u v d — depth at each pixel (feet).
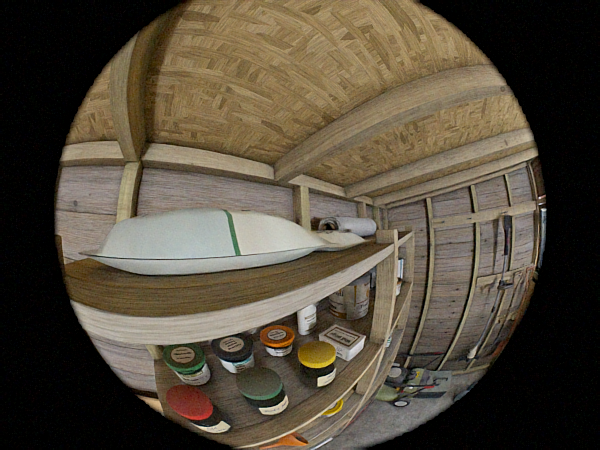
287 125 0.924
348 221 1.617
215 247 0.373
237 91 0.572
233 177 1.265
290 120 0.878
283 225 0.593
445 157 1.173
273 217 0.609
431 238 2.954
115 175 0.503
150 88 0.290
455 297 2.153
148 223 0.275
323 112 0.825
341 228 1.462
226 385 0.421
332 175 1.857
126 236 0.204
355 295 1.355
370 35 0.255
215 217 0.443
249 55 0.374
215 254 0.358
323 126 0.965
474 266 1.860
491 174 1.485
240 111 0.723
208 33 0.180
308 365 0.514
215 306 0.195
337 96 0.688
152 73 0.215
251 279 0.366
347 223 1.575
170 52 0.171
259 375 0.404
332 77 0.552
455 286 2.250
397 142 1.144
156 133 0.615
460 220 2.309
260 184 1.473
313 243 0.614
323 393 0.426
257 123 0.859
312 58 0.434
